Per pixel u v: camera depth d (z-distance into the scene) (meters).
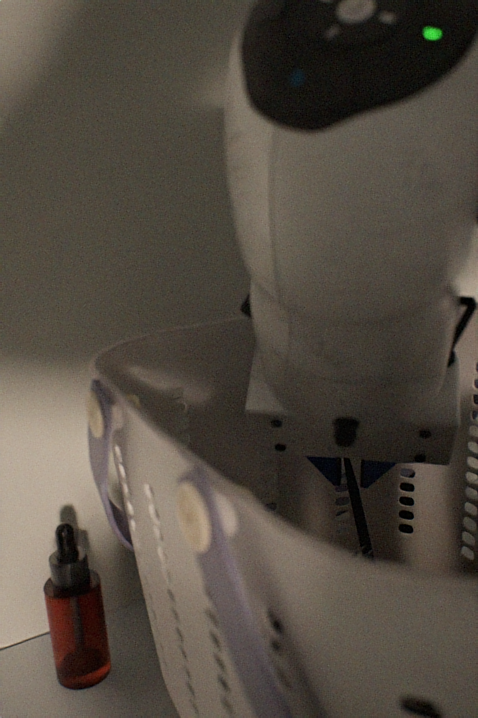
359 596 0.163
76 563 0.408
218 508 0.201
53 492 0.460
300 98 0.195
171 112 0.448
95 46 0.418
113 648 0.458
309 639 0.183
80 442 0.463
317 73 0.193
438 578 0.151
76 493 0.468
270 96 0.200
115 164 0.438
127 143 0.439
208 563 0.205
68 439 0.458
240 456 0.442
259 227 0.232
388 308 0.243
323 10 0.202
